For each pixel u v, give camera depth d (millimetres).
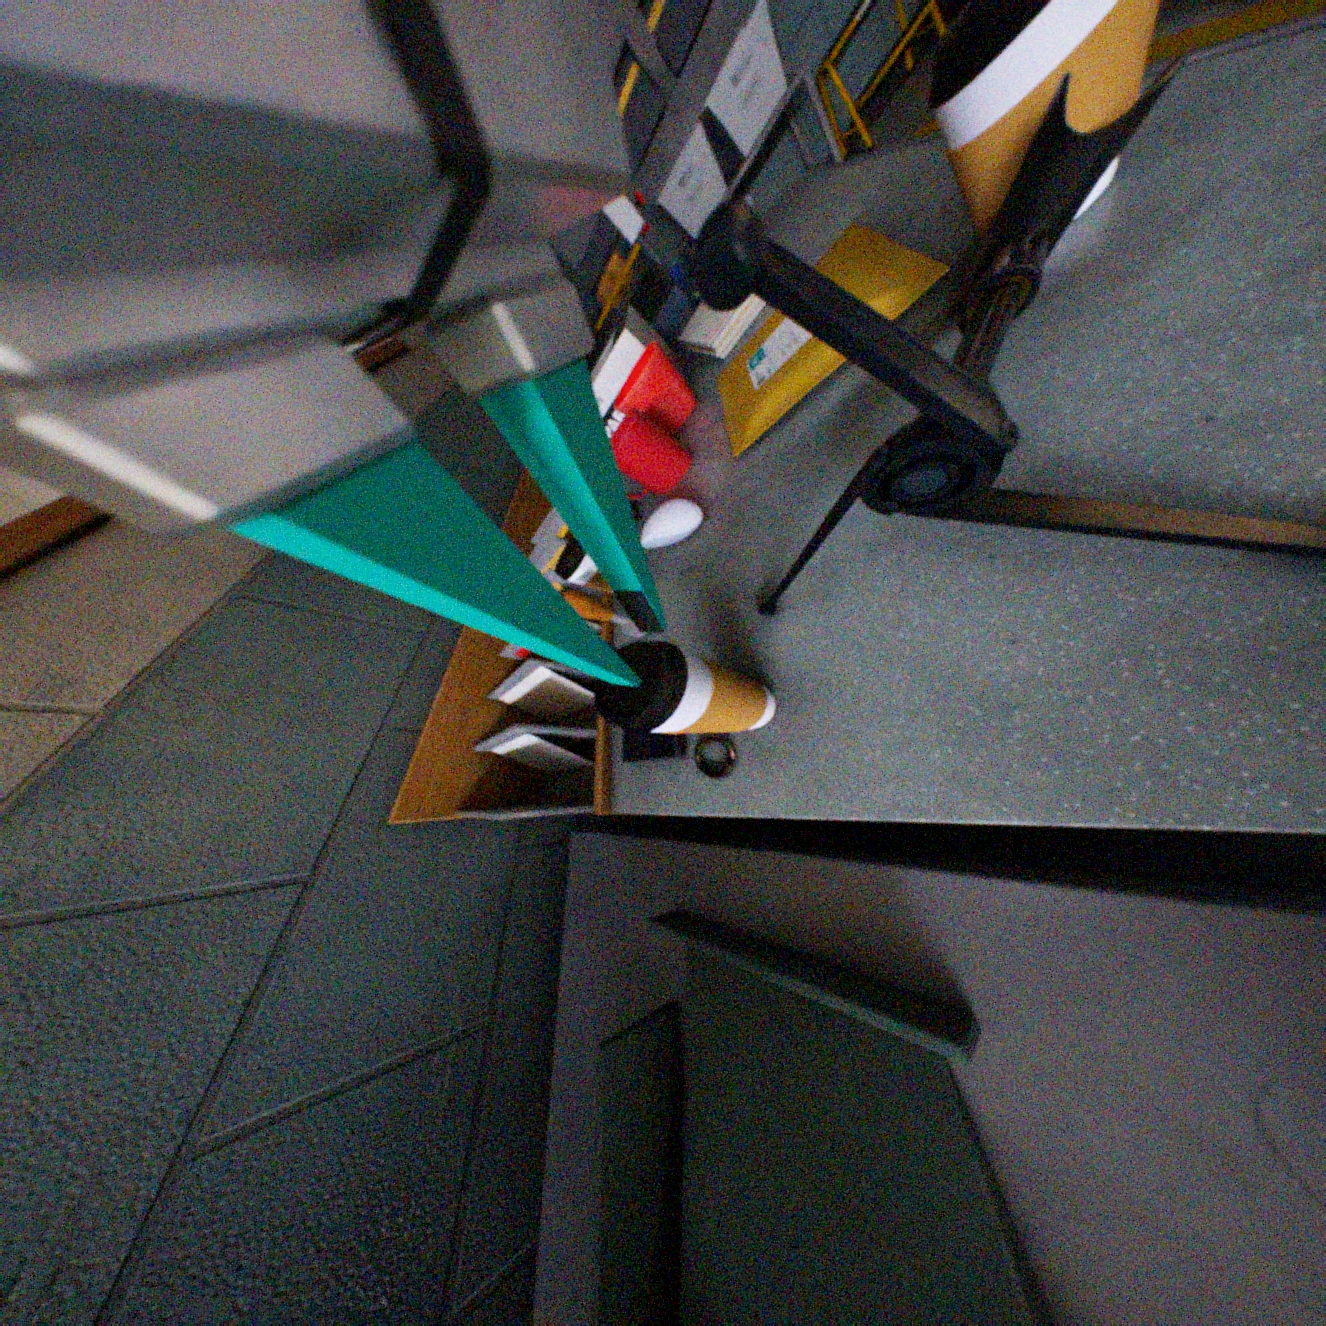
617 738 337
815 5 1627
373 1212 247
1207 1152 100
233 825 299
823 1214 143
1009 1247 113
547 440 70
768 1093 176
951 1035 129
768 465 298
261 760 330
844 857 203
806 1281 137
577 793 362
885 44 1722
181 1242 206
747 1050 192
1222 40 767
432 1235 257
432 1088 292
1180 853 199
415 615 503
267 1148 236
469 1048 316
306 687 381
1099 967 124
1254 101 131
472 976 342
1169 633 104
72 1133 203
